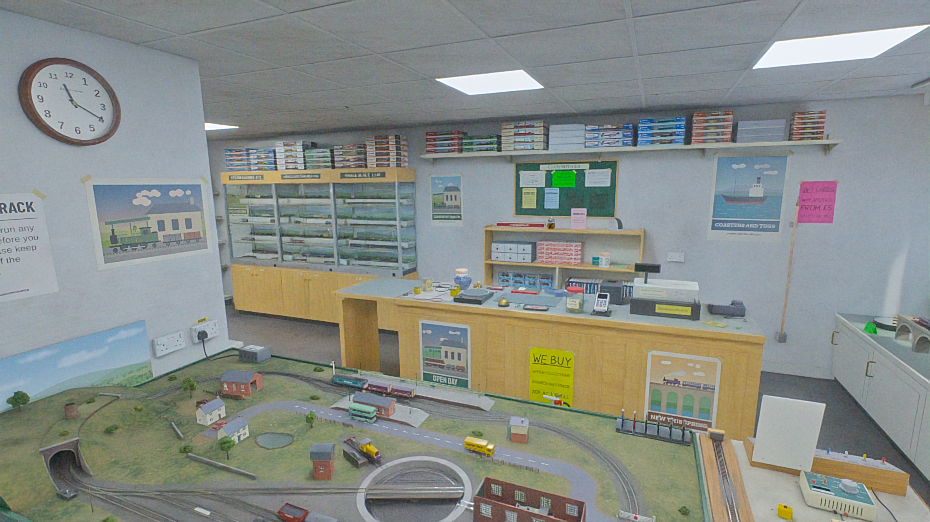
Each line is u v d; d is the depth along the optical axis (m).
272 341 5.175
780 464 1.445
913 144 3.552
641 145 4.035
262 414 1.865
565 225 4.719
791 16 1.791
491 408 1.893
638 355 2.804
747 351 2.571
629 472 1.468
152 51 2.121
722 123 3.835
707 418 2.708
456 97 3.425
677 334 2.702
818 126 3.640
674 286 2.870
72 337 1.893
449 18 1.778
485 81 2.891
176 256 2.285
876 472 1.359
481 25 1.861
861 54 2.361
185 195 2.310
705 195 4.172
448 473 1.514
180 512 1.311
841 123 3.702
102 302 1.989
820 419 1.351
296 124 4.860
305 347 4.973
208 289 2.463
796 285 4.013
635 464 1.508
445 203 5.211
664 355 2.743
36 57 1.731
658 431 1.673
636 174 4.370
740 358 2.584
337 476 1.464
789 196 3.923
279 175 5.557
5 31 1.645
